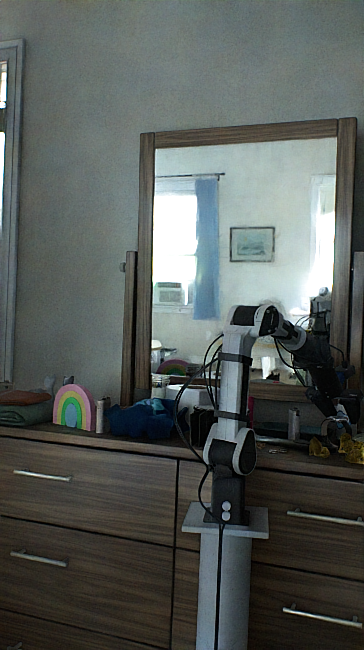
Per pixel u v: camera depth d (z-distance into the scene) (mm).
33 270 2172
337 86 1801
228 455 1237
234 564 1223
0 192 4060
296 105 1844
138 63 2029
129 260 1948
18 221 2195
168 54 1991
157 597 1463
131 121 2038
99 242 2079
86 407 1598
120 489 1498
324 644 1324
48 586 1570
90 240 2091
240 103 1905
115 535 1505
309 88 1830
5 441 1618
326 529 1323
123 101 2048
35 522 1587
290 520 1351
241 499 1220
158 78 2003
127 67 2043
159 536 1461
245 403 1259
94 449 1524
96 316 2082
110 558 1507
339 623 1278
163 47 1997
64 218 2128
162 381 1766
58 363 2135
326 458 1377
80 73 2106
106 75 2071
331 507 1320
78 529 1548
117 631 1500
